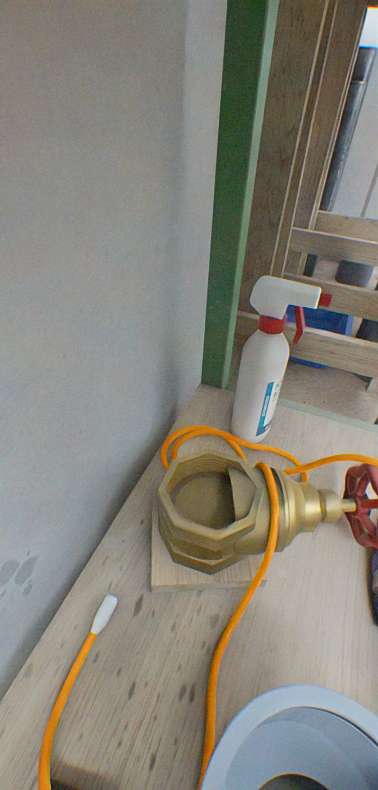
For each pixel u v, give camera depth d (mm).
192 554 359
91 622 364
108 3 274
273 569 413
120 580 395
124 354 456
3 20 207
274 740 259
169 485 374
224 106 385
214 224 465
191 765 296
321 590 399
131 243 396
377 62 1177
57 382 345
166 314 545
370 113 1255
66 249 304
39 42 231
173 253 505
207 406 600
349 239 1030
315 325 1161
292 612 381
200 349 769
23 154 241
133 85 325
